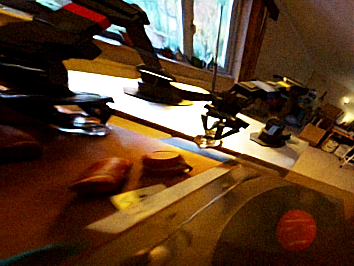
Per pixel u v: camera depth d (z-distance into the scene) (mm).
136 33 391
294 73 3629
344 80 4353
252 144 580
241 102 302
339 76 4170
